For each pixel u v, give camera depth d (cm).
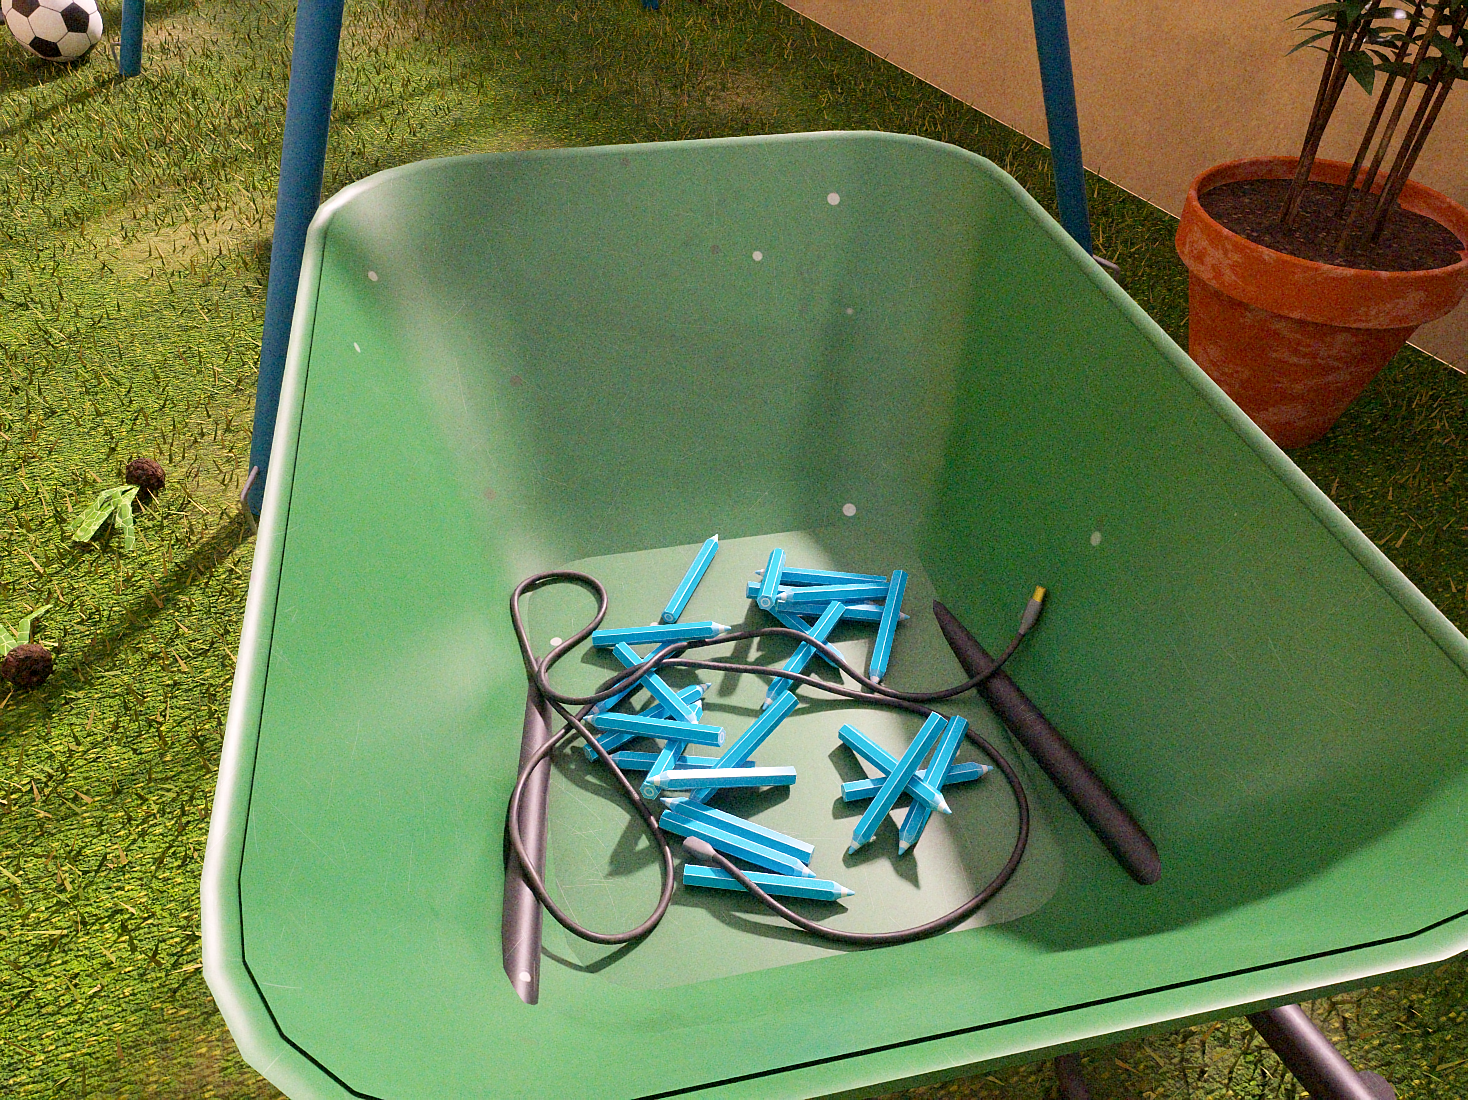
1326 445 168.1
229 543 147.0
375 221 95.2
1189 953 51.9
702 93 278.8
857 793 76.5
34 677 126.1
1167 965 48.8
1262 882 59.4
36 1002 99.6
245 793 48.4
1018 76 257.4
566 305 99.8
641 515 97.8
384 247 95.0
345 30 312.4
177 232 215.6
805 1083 39.3
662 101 273.6
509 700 81.2
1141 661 73.9
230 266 205.4
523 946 64.0
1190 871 65.6
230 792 48.2
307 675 57.1
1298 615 63.9
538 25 318.9
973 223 100.7
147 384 175.3
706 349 101.3
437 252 97.7
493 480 95.1
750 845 72.9
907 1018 47.3
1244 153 209.6
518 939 64.3
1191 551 71.8
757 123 264.0
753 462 100.6
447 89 274.2
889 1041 41.3
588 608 91.3
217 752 121.0
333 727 57.3
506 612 88.6
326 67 125.3
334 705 58.4
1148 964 50.5
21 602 138.0
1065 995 45.1
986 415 94.3
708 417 100.5
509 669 83.8
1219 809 66.0
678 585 93.5
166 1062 95.8
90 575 141.9
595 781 78.2
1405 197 161.9
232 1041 97.2
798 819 76.1
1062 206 190.4
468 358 96.8
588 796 77.2
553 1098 41.8
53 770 118.8
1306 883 56.5
